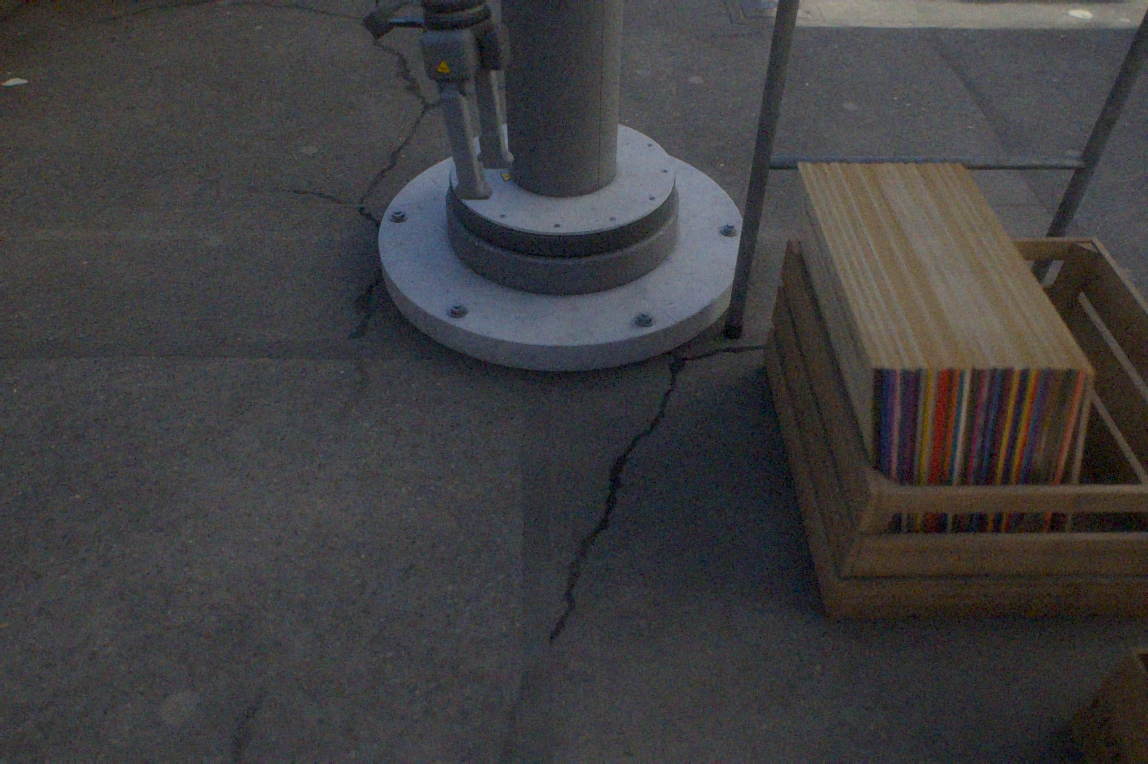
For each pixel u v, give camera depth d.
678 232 1.301
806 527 0.955
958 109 1.689
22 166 1.511
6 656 0.855
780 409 1.069
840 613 0.885
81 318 1.222
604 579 0.924
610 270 1.180
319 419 1.087
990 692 0.837
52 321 1.217
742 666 0.854
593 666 0.853
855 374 0.787
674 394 1.123
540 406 1.105
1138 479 0.946
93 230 1.375
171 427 1.075
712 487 1.014
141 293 1.263
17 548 0.946
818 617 0.893
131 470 1.025
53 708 0.818
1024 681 0.845
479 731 0.806
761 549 0.953
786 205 1.441
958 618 0.894
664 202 1.200
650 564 0.938
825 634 0.880
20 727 0.805
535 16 1.033
